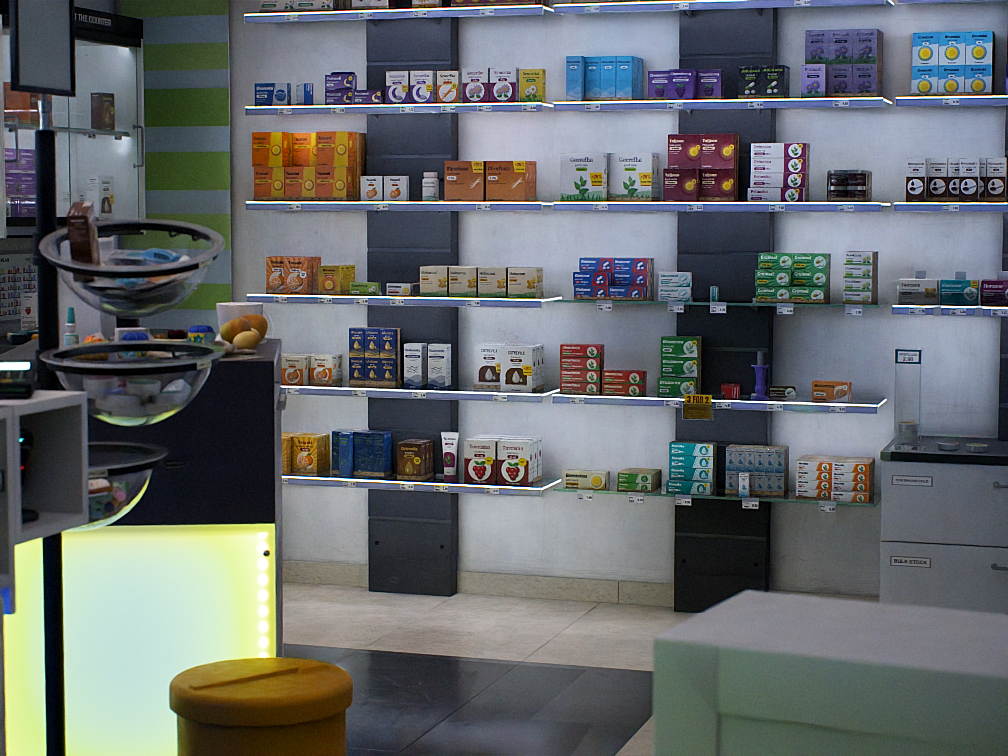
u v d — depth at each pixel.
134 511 4.001
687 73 6.061
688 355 6.183
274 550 4.039
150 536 4.013
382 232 6.569
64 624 4.012
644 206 6.114
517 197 6.265
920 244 6.112
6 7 5.748
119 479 3.993
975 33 5.847
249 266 6.815
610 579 6.508
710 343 6.259
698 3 6.011
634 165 6.207
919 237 6.111
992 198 5.879
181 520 4.012
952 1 5.781
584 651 5.794
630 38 6.339
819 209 5.950
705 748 2.495
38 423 3.336
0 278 6.224
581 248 6.446
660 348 6.392
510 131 6.487
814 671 2.421
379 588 6.677
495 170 6.280
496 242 6.533
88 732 4.035
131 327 4.550
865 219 6.157
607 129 6.387
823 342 6.229
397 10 6.309
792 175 6.037
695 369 6.180
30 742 4.026
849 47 5.947
